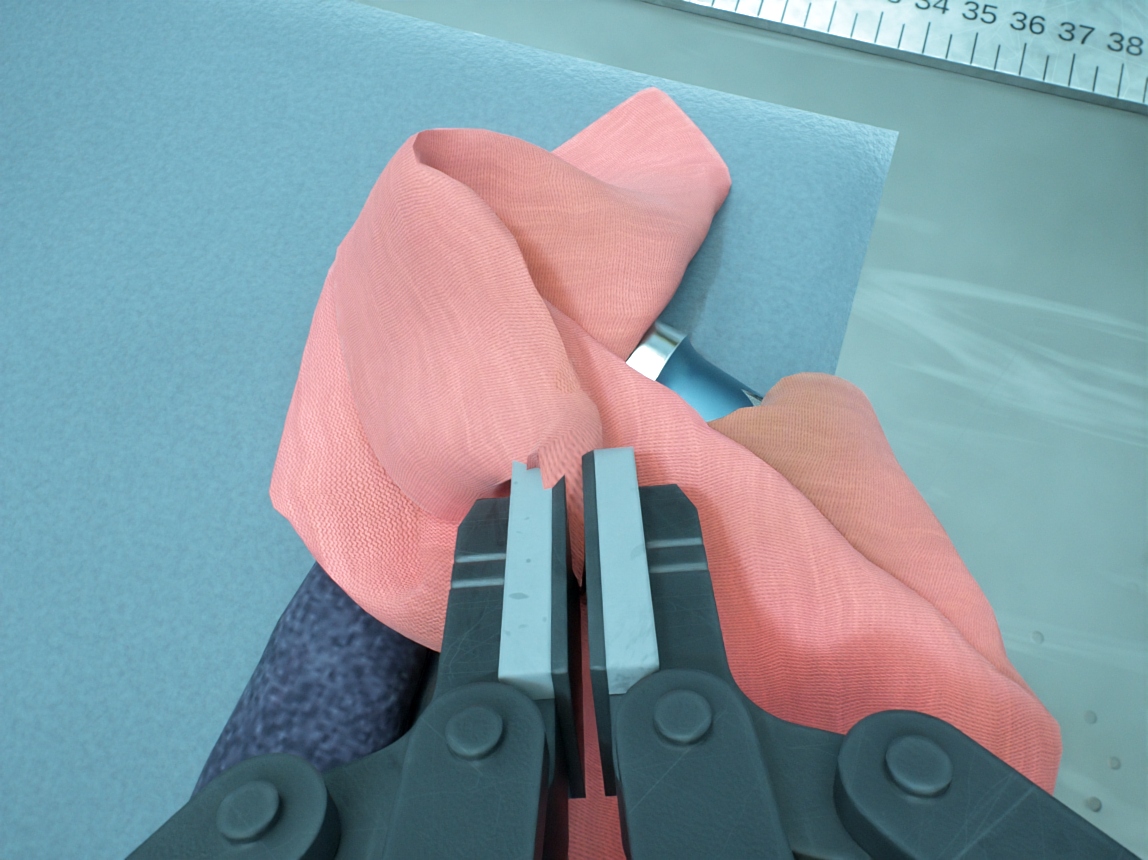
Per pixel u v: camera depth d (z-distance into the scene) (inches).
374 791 3.02
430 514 5.12
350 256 5.35
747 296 6.45
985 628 5.38
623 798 2.77
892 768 2.65
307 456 5.27
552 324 4.43
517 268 4.45
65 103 7.02
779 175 6.72
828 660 4.63
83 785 5.60
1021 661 5.83
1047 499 6.13
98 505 6.11
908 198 6.80
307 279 6.55
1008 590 5.96
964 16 7.10
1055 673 5.81
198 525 6.05
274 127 6.92
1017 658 5.84
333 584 5.25
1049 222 6.72
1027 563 6.01
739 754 2.80
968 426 6.28
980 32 7.06
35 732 5.70
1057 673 5.81
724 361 6.31
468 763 2.86
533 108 6.93
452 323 4.63
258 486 6.12
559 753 3.28
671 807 2.67
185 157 6.86
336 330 5.58
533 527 3.82
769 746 3.03
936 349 6.45
